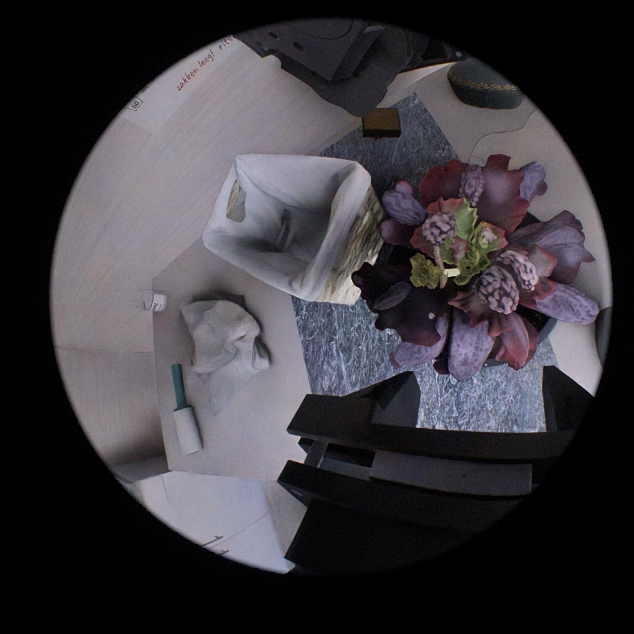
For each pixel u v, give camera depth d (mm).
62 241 482
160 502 885
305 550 51
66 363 1141
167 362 654
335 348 387
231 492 1191
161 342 686
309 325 419
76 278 639
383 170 386
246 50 282
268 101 368
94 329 1035
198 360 432
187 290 642
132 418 1373
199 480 1086
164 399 644
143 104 300
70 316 841
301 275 272
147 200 483
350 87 133
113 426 1256
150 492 873
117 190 431
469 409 282
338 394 374
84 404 1154
